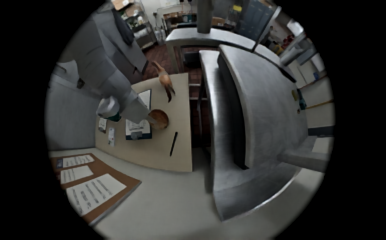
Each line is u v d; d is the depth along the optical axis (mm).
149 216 60
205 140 1030
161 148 317
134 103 121
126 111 114
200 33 221
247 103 96
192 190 181
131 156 315
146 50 1619
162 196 143
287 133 75
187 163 299
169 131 328
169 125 333
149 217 57
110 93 80
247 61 111
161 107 350
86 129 275
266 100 92
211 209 93
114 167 222
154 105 355
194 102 1135
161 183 212
